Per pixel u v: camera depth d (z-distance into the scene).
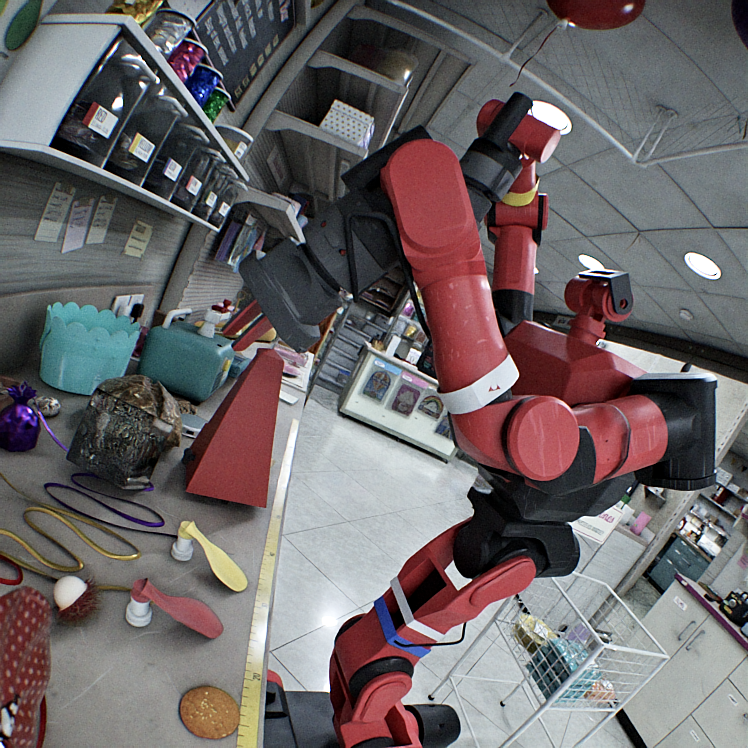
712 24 0.400
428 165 0.279
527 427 0.355
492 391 0.367
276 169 1.359
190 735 0.272
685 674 1.943
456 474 5.312
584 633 1.522
